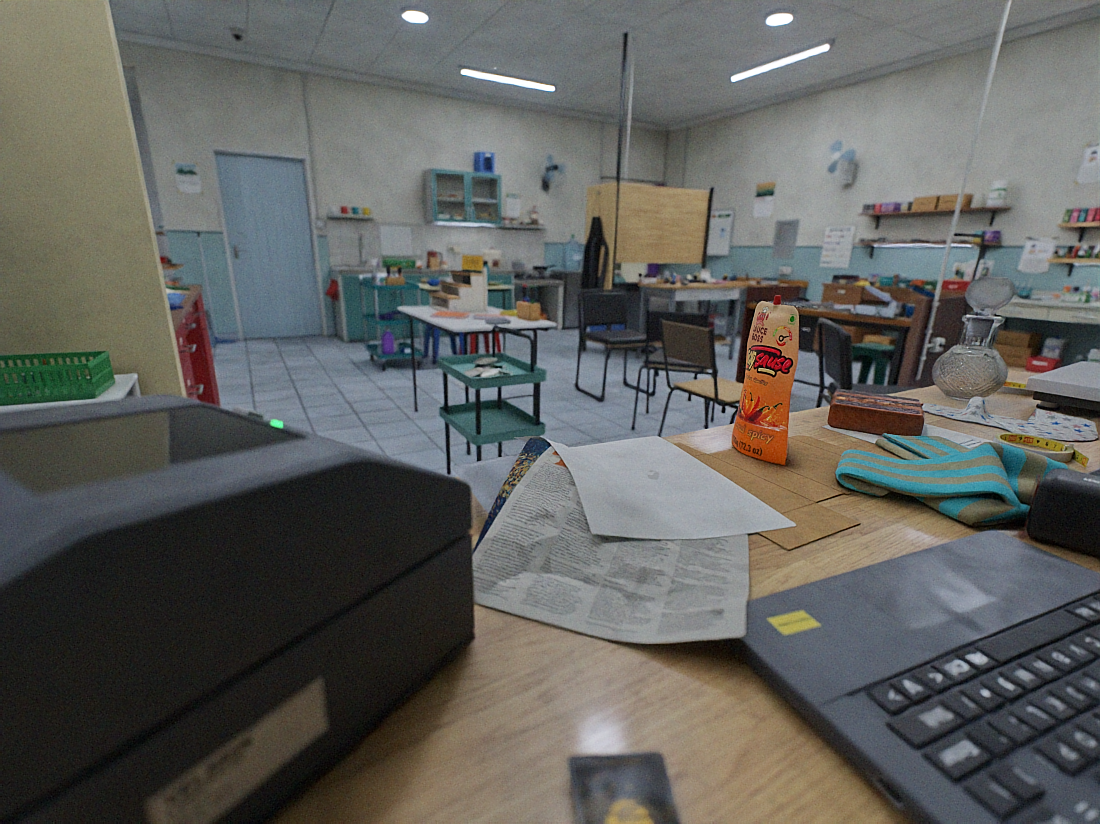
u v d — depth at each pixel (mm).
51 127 1396
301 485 223
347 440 3175
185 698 199
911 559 438
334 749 266
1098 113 4354
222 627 206
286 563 224
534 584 412
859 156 5979
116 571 173
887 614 370
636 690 323
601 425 3550
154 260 1567
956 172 5218
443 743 286
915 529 523
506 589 408
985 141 4996
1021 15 4444
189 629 195
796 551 479
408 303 6609
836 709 292
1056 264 4677
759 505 559
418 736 290
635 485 583
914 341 3132
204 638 201
